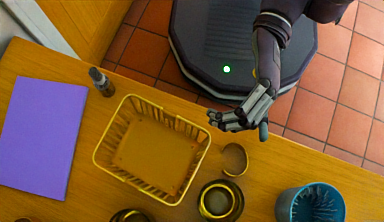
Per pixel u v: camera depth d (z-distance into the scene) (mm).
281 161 627
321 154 632
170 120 589
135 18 1536
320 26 1546
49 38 845
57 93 642
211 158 627
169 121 597
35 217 591
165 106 650
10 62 668
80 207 599
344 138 1413
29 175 600
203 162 625
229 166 624
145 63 1481
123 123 601
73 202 601
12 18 686
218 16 1262
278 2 508
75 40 1158
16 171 601
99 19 1282
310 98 1455
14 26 704
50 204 598
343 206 484
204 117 646
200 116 646
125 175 616
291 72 1212
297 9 515
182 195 529
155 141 629
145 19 1535
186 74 1289
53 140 618
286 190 601
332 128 1424
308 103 1449
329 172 623
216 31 1246
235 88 1194
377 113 1444
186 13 1263
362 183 618
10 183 595
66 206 598
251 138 637
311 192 535
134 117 634
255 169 623
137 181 569
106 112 645
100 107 647
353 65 1500
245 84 1197
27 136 619
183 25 1250
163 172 616
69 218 593
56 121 628
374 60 1510
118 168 619
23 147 613
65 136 621
